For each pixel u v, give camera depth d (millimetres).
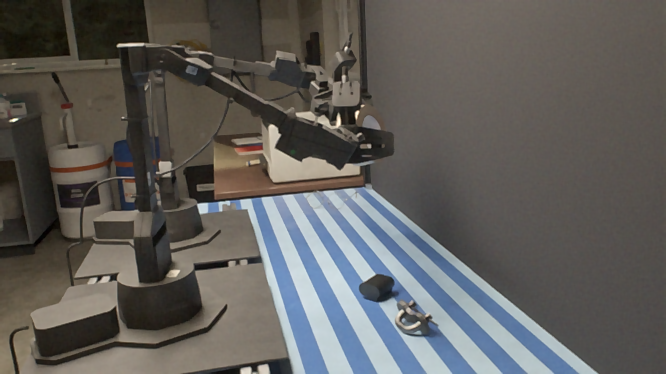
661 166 658
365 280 1173
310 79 1312
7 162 4169
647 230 690
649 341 705
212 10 4103
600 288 787
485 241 1119
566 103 822
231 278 1101
